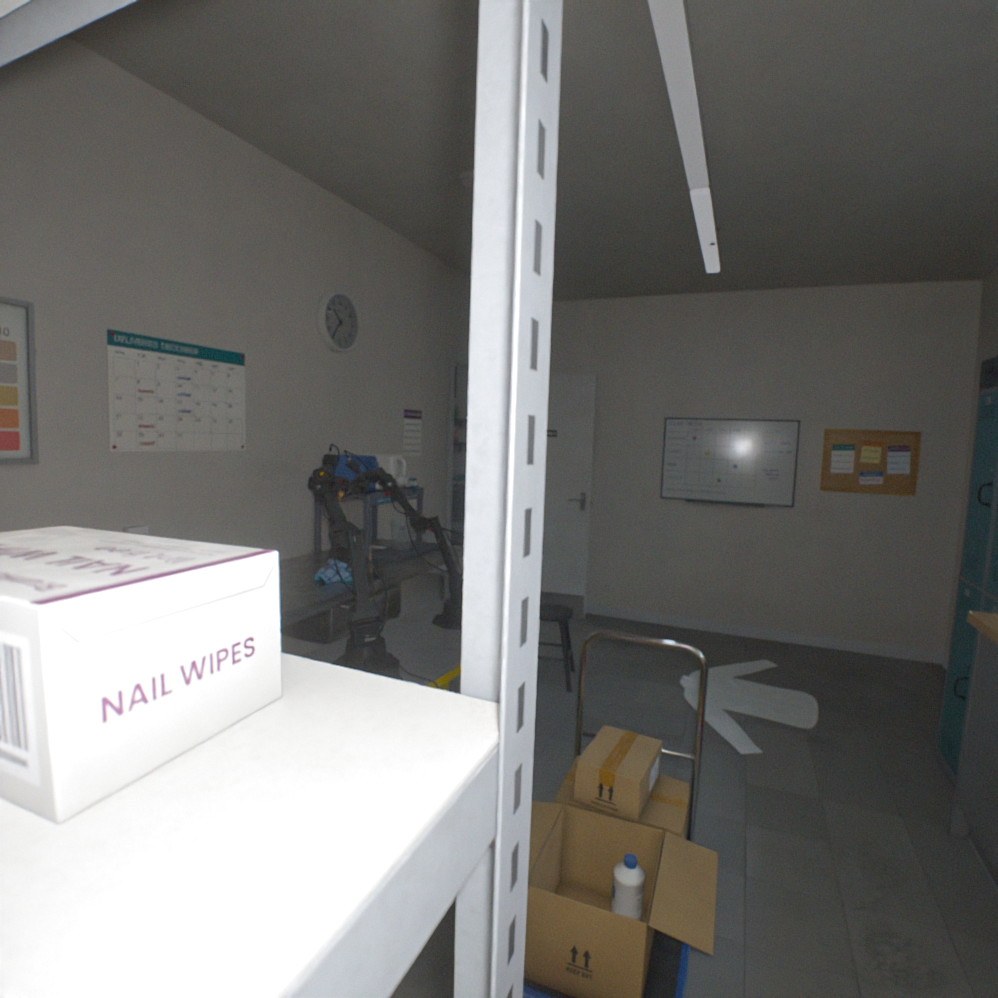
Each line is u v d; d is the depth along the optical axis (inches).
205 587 8.44
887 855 79.91
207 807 7.04
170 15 61.42
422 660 74.25
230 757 8.18
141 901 5.52
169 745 7.95
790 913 69.51
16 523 64.31
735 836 84.00
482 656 10.48
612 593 191.54
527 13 7.80
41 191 63.86
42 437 66.28
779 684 140.04
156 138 76.14
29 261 63.44
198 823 6.73
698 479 177.19
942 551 153.65
